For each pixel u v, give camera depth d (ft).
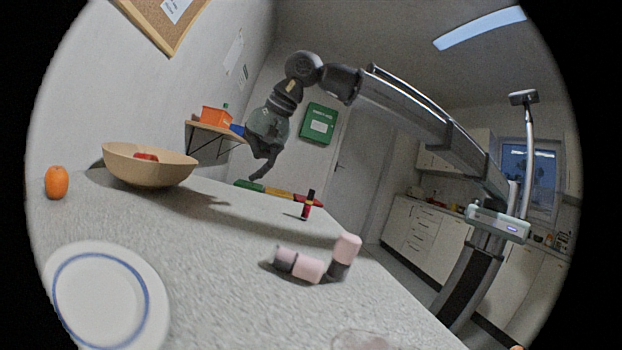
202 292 0.392
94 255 0.203
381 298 0.585
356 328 0.405
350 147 7.862
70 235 0.165
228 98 3.926
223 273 0.521
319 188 7.315
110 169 0.616
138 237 0.455
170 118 1.834
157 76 1.219
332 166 7.237
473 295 1.455
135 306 0.199
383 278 0.762
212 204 1.139
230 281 0.495
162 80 1.339
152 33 0.744
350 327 0.408
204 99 2.666
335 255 0.671
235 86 4.077
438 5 1.830
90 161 0.641
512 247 1.874
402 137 7.775
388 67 6.001
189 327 0.254
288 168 6.956
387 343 0.330
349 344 0.332
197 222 0.805
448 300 1.871
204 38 1.698
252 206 1.408
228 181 6.577
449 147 0.979
